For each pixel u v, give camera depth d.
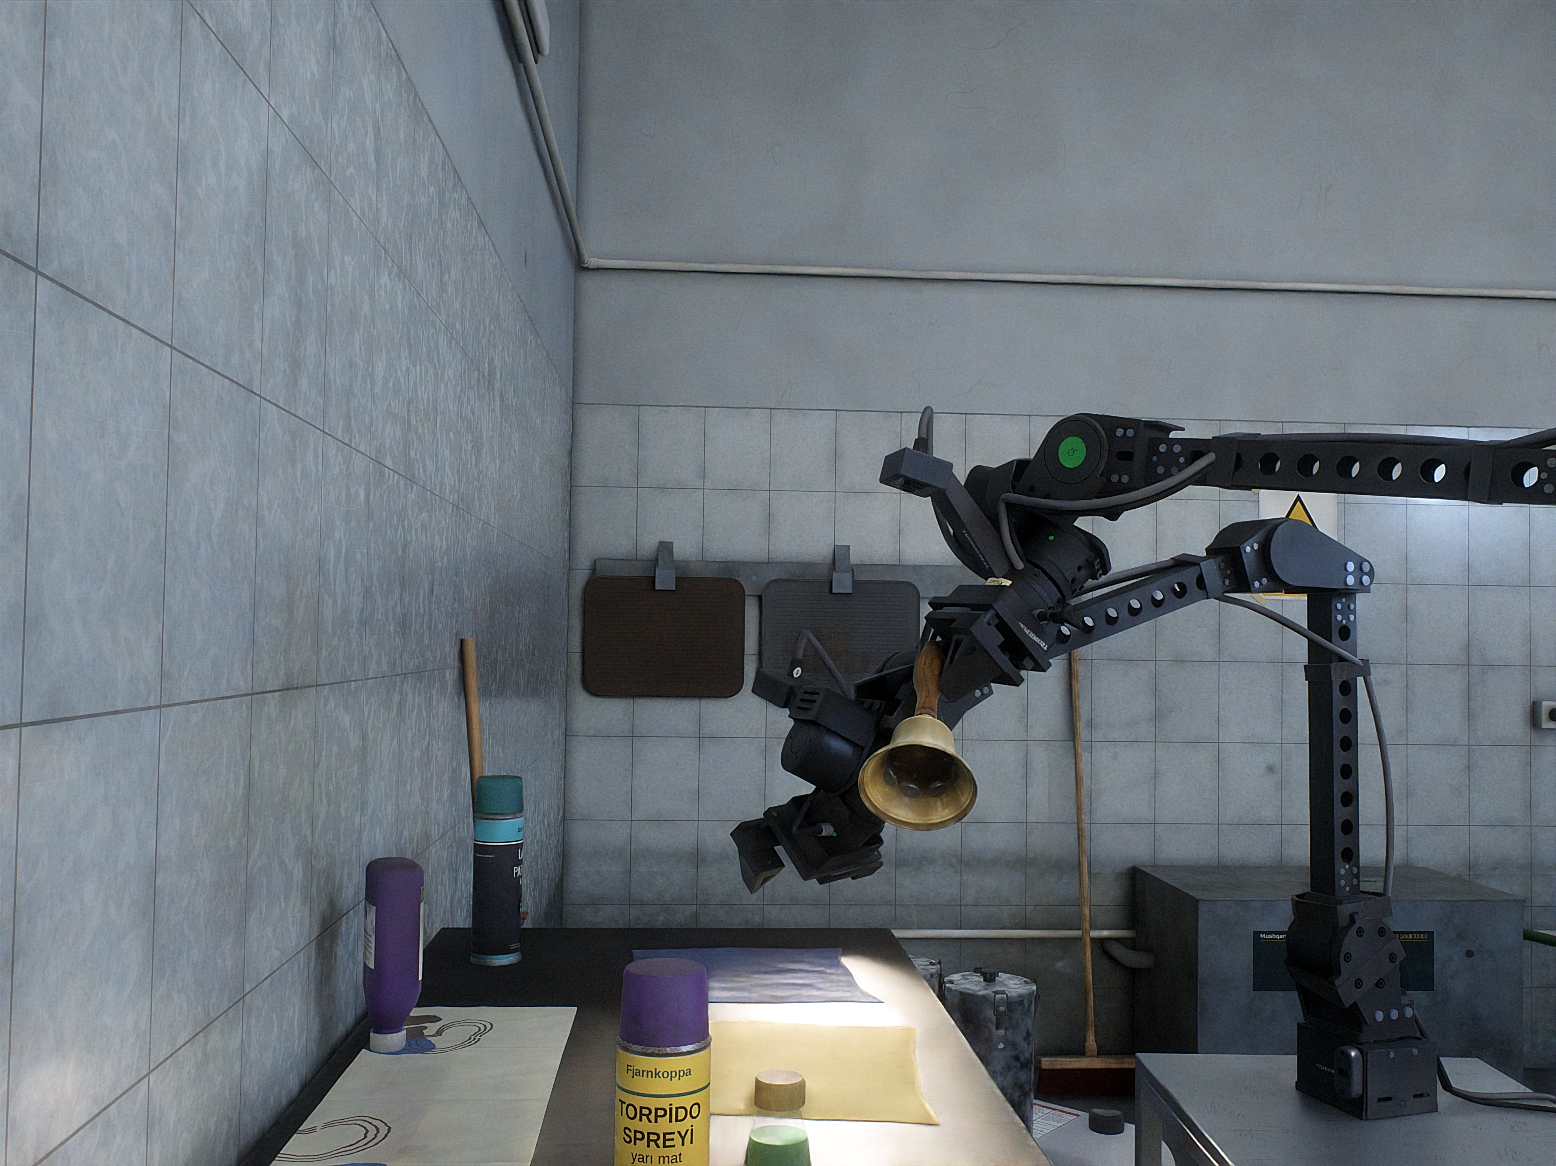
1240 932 3.691
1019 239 4.280
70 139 0.802
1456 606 4.332
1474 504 4.347
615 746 4.145
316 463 1.340
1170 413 4.293
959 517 1.058
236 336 1.099
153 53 0.922
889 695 1.179
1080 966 4.214
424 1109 1.221
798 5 4.260
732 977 1.718
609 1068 1.353
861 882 4.179
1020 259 4.278
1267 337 4.322
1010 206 4.282
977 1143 1.166
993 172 4.282
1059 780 4.230
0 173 0.722
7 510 0.736
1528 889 4.315
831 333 4.231
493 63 2.448
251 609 1.149
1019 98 4.296
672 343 4.198
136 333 0.902
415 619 1.837
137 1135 0.927
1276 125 4.347
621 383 4.184
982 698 1.169
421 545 1.869
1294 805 4.275
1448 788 4.309
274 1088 1.237
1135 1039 4.176
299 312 1.273
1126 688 4.253
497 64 2.497
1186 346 4.303
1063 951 4.212
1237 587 1.302
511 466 2.788
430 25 1.869
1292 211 4.341
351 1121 1.191
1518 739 4.330
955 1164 1.119
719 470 4.194
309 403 1.312
